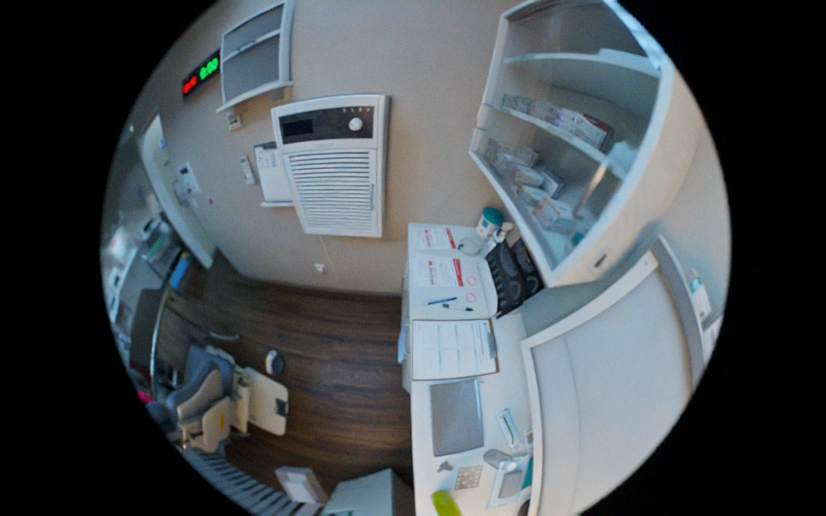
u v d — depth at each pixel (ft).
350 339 4.306
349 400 3.171
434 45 1.135
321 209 2.266
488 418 1.238
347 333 4.405
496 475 0.653
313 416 2.616
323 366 3.641
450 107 1.748
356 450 2.206
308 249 3.633
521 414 1.222
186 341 2.101
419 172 2.455
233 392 1.448
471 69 1.346
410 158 2.286
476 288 2.405
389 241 3.533
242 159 1.779
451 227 3.203
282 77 1.042
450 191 2.711
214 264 4.626
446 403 1.372
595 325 0.781
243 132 1.523
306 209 2.239
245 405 1.469
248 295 4.354
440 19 0.848
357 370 3.766
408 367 2.338
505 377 1.577
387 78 1.451
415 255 2.674
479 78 1.425
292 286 5.004
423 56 1.250
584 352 0.801
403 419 3.023
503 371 1.631
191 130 0.955
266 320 4.030
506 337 1.936
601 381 0.532
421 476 0.733
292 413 2.480
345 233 2.639
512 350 1.814
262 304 4.321
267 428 1.802
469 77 1.430
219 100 0.929
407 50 1.186
